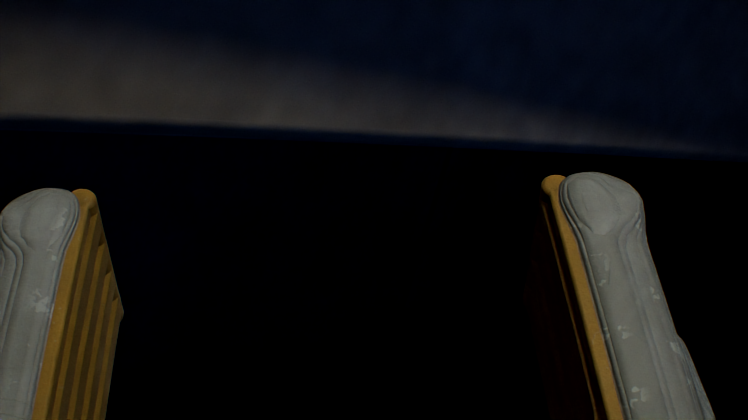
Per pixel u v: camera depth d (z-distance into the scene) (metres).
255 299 1.479
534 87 0.296
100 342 0.137
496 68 0.283
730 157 0.388
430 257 1.680
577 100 0.311
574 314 0.126
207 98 0.229
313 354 1.601
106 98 0.213
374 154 1.511
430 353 1.771
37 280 0.125
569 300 0.127
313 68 0.244
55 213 0.133
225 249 1.408
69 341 0.122
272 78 0.238
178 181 1.315
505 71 0.286
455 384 1.685
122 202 1.275
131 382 1.396
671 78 0.339
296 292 1.525
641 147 0.344
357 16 0.246
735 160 0.393
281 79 0.239
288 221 1.459
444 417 1.569
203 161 1.328
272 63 0.236
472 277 1.770
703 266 1.559
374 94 0.259
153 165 1.282
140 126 0.222
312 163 1.444
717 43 0.349
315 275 1.535
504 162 1.701
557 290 0.132
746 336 1.502
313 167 1.448
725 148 0.381
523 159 1.729
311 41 0.240
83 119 0.212
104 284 0.143
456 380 1.700
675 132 0.354
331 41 0.244
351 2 0.243
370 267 1.602
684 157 0.367
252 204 1.407
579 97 0.311
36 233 0.130
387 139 0.270
